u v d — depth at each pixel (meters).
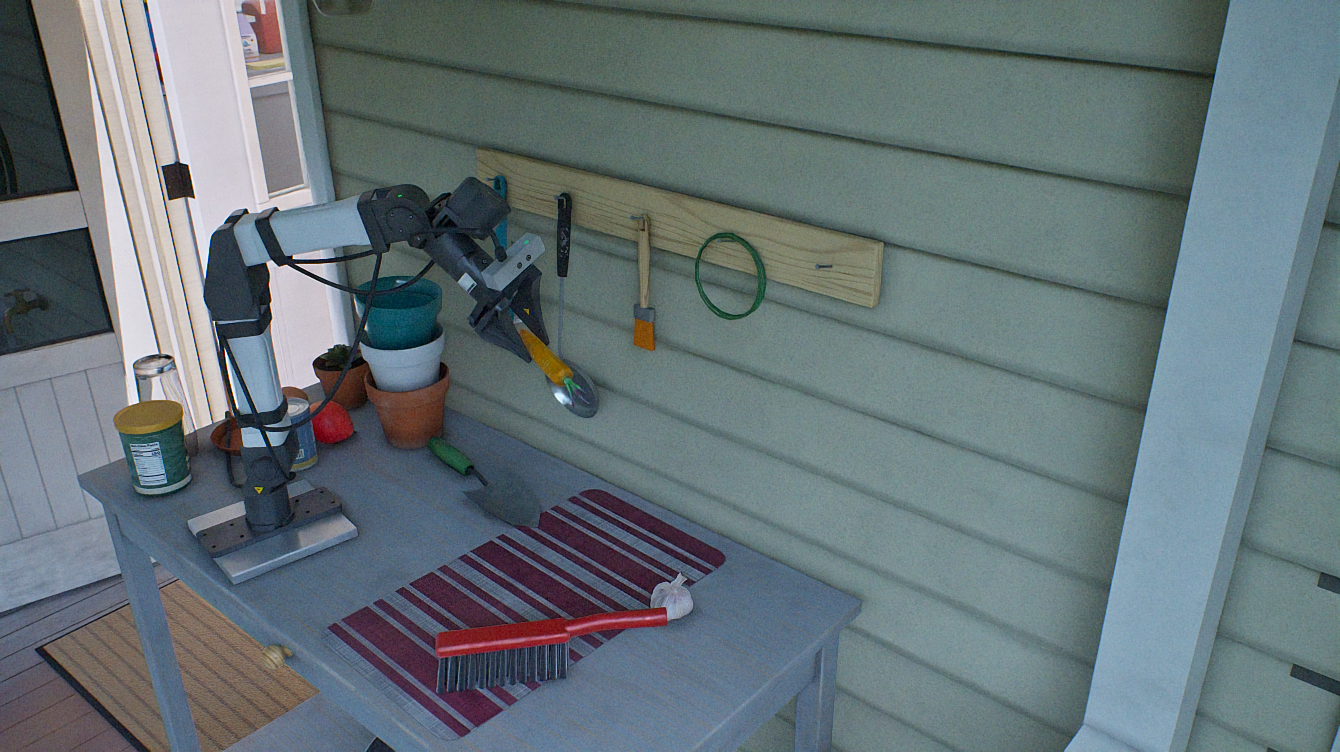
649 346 1.567
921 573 1.427
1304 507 1.080
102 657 2.712
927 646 1.463
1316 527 1.077
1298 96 0.875
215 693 2.592
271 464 1.548
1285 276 0.926
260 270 1.486
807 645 1.402
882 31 1.200
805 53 1.285
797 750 1.588
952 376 1.301
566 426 1.823
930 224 1.245
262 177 2.940
